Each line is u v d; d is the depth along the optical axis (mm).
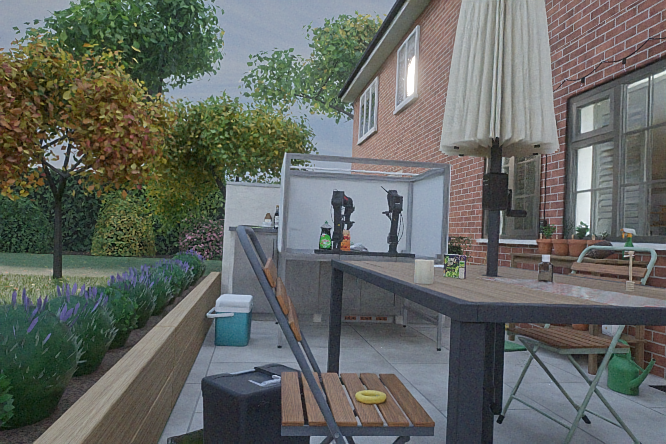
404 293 1219
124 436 1386
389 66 10711
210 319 4314
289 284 4755
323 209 4714
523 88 1571
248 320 3658
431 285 1234
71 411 1178
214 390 1649
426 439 2095
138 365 1597
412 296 1158
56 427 1082
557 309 925
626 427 2044
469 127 1594
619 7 3864
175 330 2275
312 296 4789
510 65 1560
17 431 1157
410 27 9328
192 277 4027
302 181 4694
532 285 1362
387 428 1062
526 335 2172
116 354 1893
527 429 2263
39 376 1163
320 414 1084
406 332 4492
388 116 10580
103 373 1642
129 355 1716
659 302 1066
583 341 2075
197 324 3228
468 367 899
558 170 4536
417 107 8672
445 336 4389
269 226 4783
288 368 1886
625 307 953
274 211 5380
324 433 1048
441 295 1012
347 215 3962
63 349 1240
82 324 1578
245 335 3642
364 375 1407
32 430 1166
